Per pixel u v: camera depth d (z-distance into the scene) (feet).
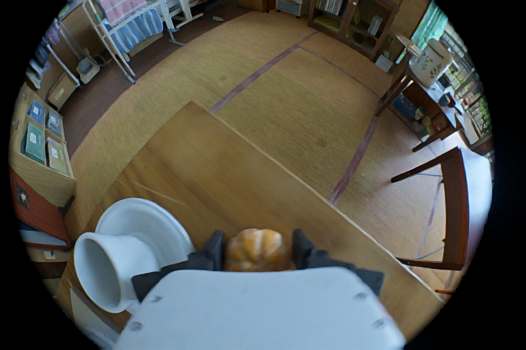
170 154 0.630
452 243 0.963
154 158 0.626
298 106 3.430
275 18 4.889
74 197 2.762
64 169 2.695
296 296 0.170
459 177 1.089
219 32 4.530
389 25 2.625
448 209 1.240
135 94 3.721
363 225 2.598
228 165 0.612
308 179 2.923
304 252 0.348
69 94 3.698
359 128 3.258
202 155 0.627
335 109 3.414
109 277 0.347
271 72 3.779
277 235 0.440
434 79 1.643
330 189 2.851
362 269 0.259
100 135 3.347
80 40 3.271
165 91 3.676
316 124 3.284
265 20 4.815
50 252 1.505
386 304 0.387
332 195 2.808
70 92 3.697
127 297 0.238
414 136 3.209
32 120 1.743
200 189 0.585
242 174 0.601
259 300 0.167
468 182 0.930
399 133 3.231
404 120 2.793
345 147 3.113
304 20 4.896
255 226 0.541
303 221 0.543
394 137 3.193
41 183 1.803
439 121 2.897
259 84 3.643
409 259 1.789
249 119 3.332
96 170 3.029
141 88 3.780
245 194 0.578
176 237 0.465
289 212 0.555
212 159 0.621
